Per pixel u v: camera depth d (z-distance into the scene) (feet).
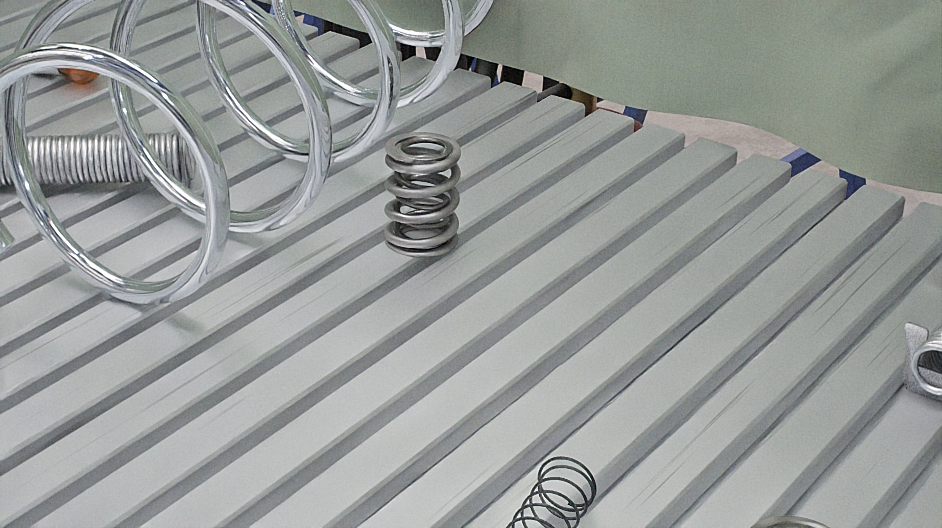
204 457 2.342
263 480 2.301
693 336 2.658
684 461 2.370
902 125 3.085
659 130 3.314
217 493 2.273
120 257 2.814
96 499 2.253
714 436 2.425
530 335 2.645
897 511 2.354
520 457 2.373
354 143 3.019
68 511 2.229
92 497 2.257
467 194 3.052
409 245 2.838
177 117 2.415
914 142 3.090
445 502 2.272
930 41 3.004
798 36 3.194
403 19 3.652
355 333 2.633
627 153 3.220
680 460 2.372
